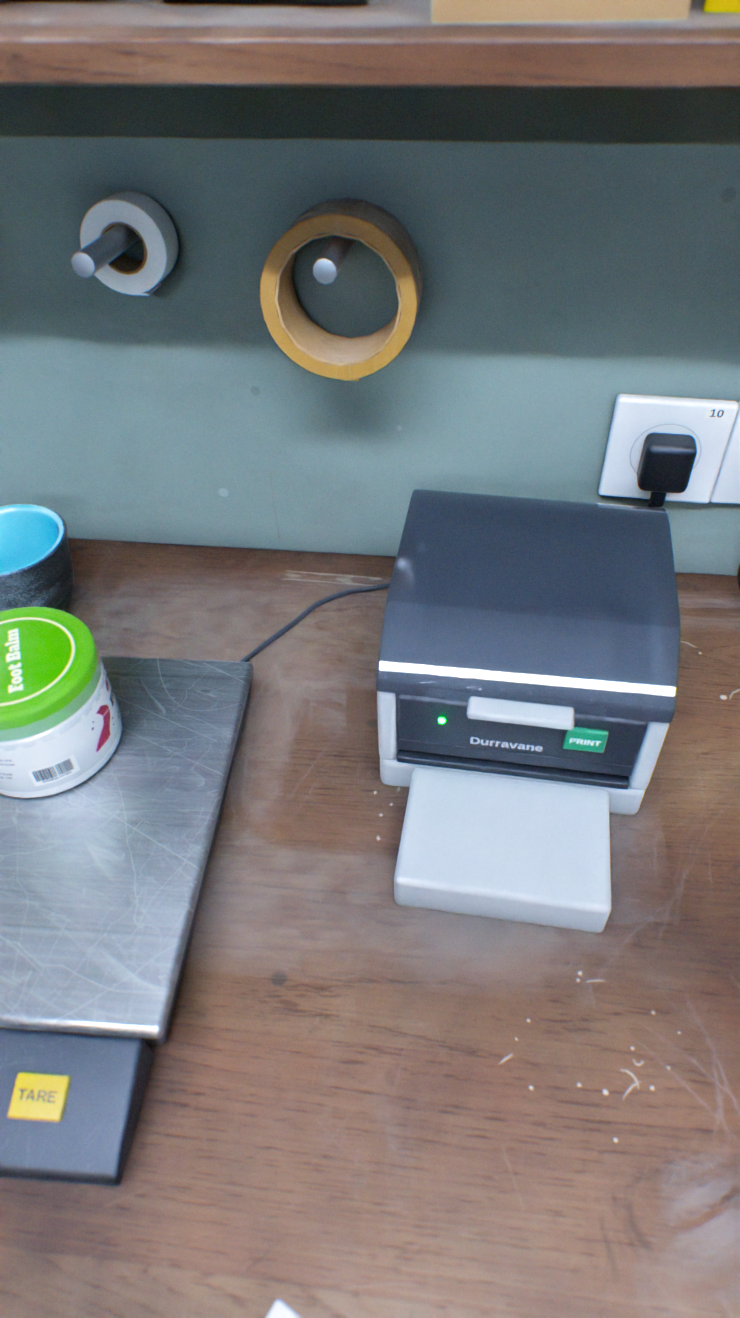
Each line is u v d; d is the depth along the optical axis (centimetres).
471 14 37.1
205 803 52.2
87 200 56.2
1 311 62.5
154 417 67.5
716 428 61.6
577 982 48.4
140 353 63.7
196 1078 45.2
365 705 63.0
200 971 49.2
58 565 65.8
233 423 67.0
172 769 54.1
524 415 63.8
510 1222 40.4
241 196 55.0
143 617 70.1
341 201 52.7
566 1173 41.8
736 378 59.9
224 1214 40.9
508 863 50.3
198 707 57.6
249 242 57.0
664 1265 39.2
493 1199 41.1
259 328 61.2
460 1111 43.8
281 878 53.3
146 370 64.6
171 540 76.3
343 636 68.1
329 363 55.5
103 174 55.0
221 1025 47.1
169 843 50.3
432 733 52.9
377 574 73.3
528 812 52.8
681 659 65.7
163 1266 39.5
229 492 71.9
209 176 54.3
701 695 63.1
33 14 40.9
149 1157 42.6
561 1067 45.2
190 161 53.8
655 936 50.2
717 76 35.5
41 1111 41.5
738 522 68.4
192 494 72.4
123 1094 42.0
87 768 52.9
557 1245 39.8
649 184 51.9
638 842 54.6
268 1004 47.8
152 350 63.4
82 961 45.4
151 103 51.8
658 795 57.1
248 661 66.4
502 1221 40.5
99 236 54.3
